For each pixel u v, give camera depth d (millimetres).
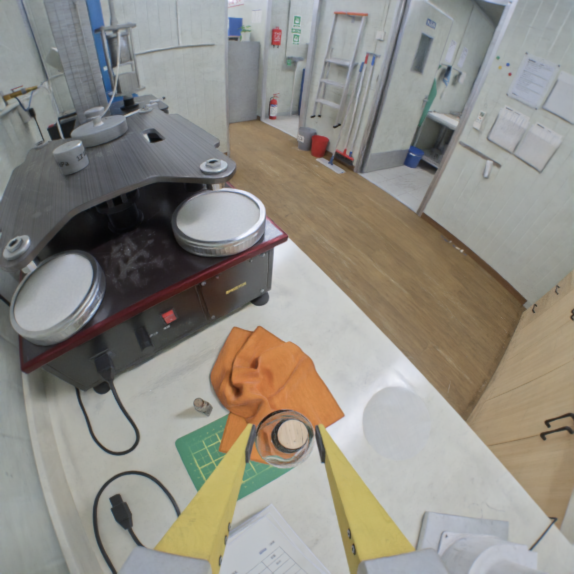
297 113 4295
